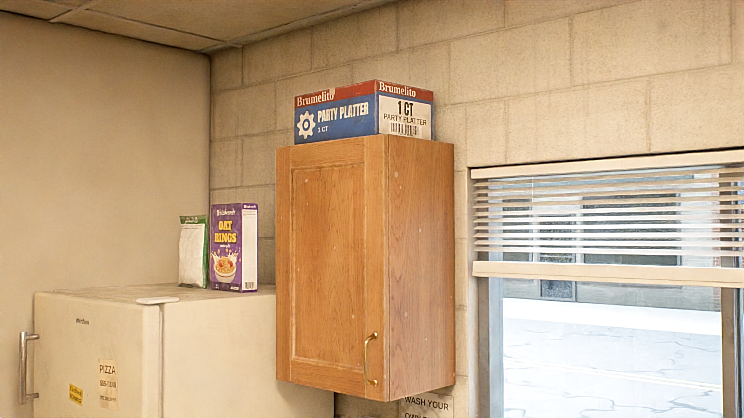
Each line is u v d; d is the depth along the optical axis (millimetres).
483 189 2155
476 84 2141
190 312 2050
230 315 2152
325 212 2097
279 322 2219
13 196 2444
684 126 1732
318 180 2122
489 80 2111
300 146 2176
